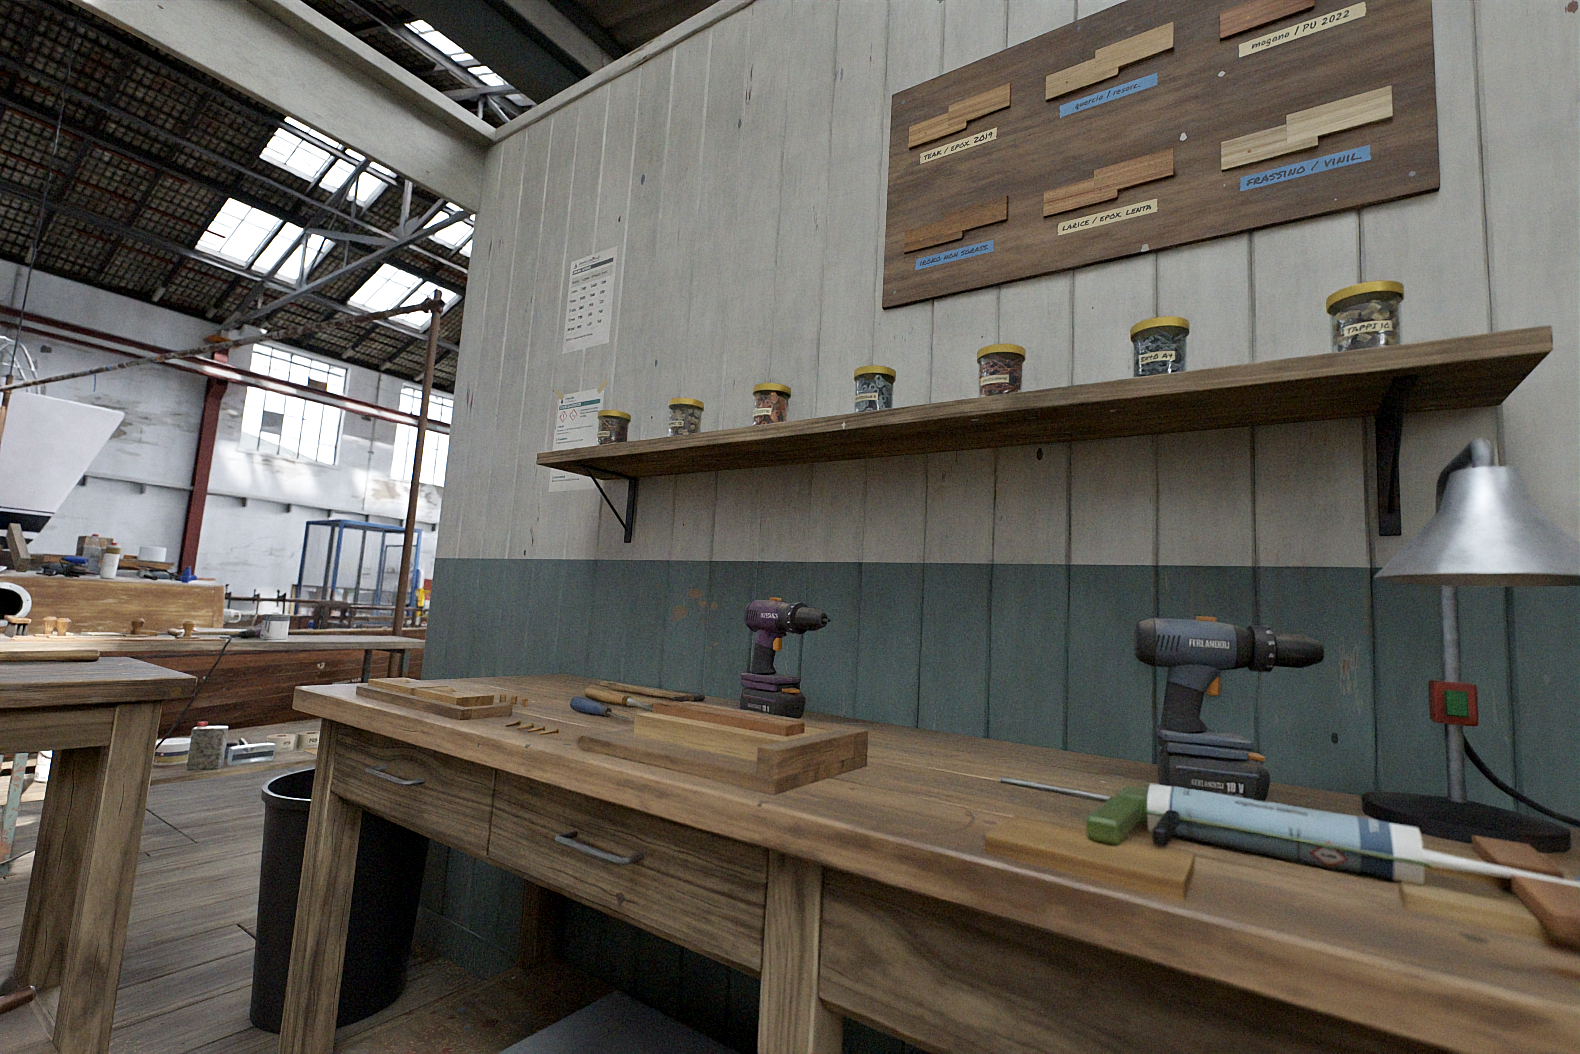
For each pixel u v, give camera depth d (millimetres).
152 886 2464
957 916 667
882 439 1323
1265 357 1116
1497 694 922
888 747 1130
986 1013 642
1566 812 875
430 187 2393
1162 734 913
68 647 2606
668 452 1545
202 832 3015
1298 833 653
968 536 1354
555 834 993
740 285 1772
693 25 1984
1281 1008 526
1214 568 1119
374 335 17864
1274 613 1068
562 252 2219
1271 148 1132
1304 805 898
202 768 2996
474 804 1106
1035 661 1255
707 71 1947
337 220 14395
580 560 1983
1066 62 1352
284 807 1723
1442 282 1006
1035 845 618
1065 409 1076
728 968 1538
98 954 1370
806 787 840
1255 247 1144
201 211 13528
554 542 2059
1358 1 1097
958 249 1430
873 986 705
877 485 1480
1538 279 950
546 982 1667
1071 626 1228
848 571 1493
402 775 1231
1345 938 499
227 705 5098
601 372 2036
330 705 1322
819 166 1678
